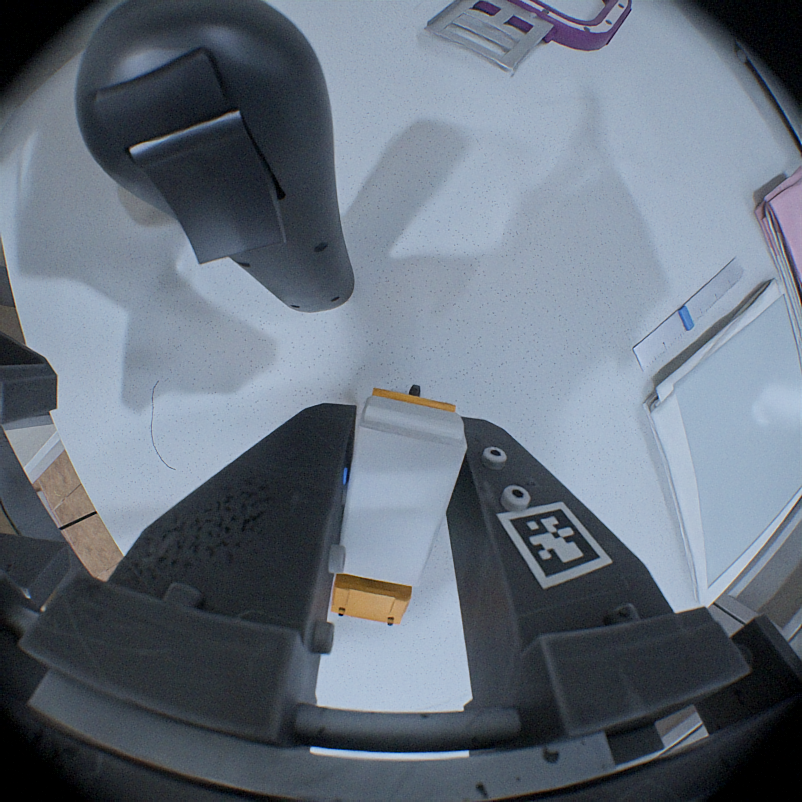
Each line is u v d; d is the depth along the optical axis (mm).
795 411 160
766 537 166
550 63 148
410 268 155
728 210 158
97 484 156
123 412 154
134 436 155
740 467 159
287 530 53
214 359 155
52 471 872
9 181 137
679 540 172
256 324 154
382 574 84
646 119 152
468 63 147
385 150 150
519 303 158
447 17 131
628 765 297
